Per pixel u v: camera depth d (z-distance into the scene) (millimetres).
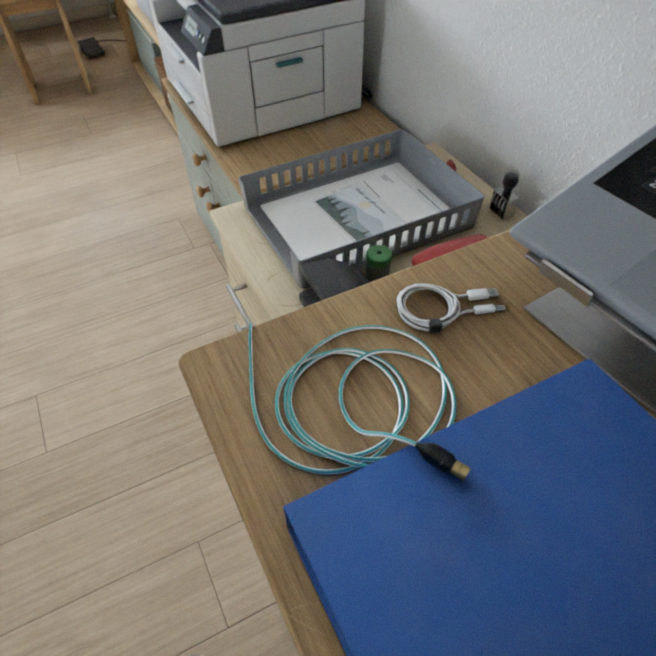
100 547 1175
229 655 1034
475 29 942
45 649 1048
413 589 373
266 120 1197
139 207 1992
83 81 2701
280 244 907
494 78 943
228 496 1245
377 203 967
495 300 622
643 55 694
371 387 546
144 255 1813
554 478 425
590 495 415
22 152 2267
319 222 937
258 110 1172
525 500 413
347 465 490
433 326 582
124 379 1474
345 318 609
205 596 1104
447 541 394
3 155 2255
